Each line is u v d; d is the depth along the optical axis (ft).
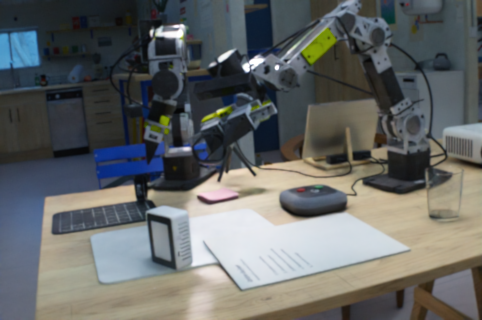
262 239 2.992
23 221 12.191
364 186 4.084
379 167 4.686
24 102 19.988
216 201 3.921
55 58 21.912
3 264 9.430
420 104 13.226
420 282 2.465
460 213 3.238
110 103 21.156
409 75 13.325
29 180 16.889
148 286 2.534
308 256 2.718
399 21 15.984
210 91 3.244
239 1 11.021
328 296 2.294
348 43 3.795
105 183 15.672
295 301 2.270
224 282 2.524
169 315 2.222
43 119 20.337
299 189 3.642
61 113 20.508
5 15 20.933
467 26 13.211
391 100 3.808
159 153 6.233
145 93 11.328
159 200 4.128
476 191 3.683
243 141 11.531
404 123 3.873
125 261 2.846
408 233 2.977
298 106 18.851
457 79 13.537
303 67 3.553
